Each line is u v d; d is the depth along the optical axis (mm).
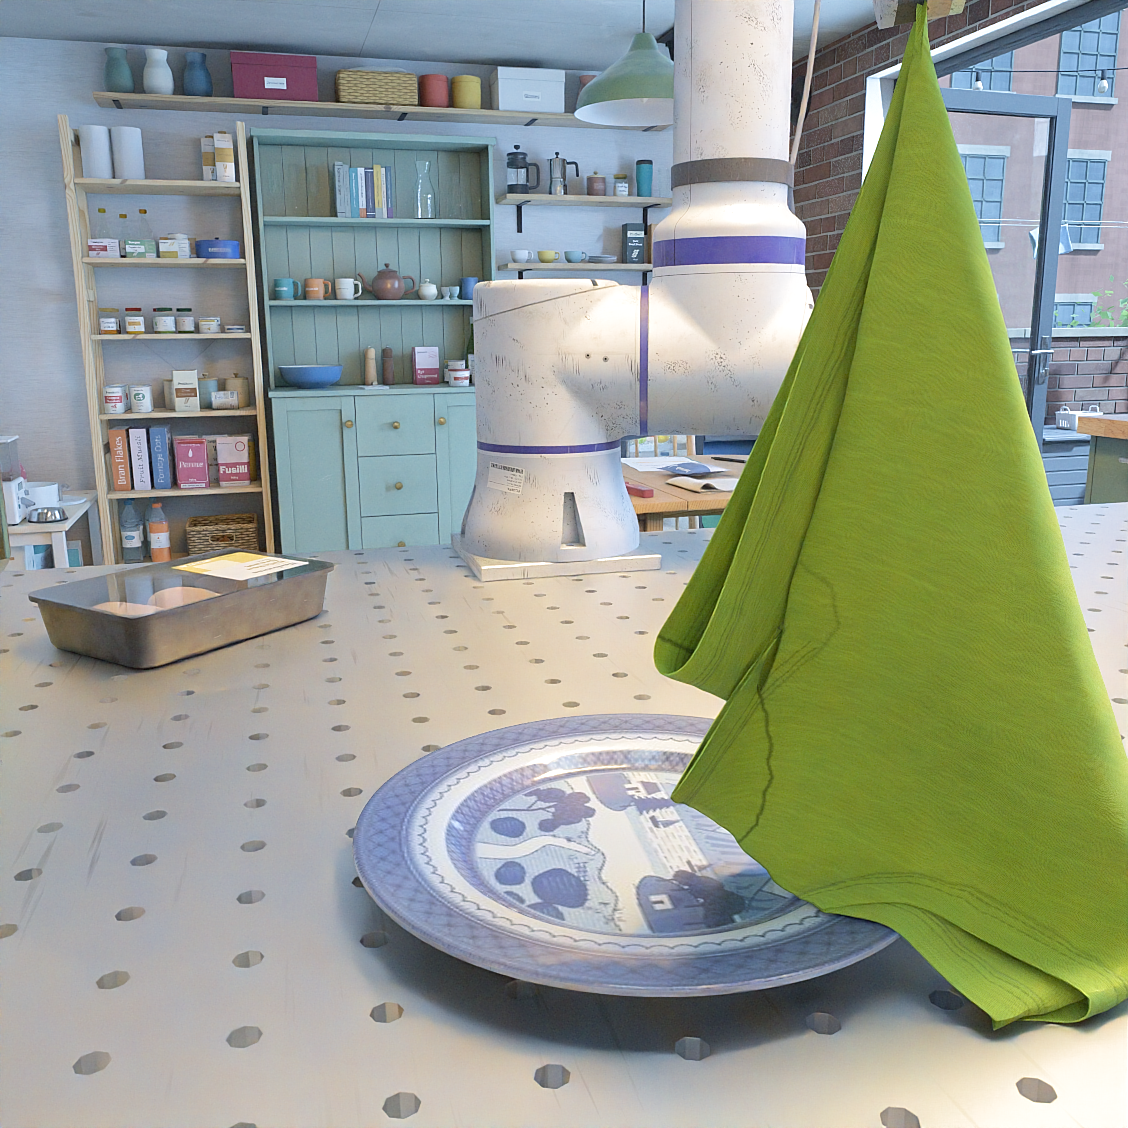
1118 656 805
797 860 466
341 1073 361
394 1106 352
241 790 586
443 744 648
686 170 1041
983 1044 372
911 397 400
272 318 4692
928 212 389
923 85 385
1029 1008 378
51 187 4381
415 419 4539
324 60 4570
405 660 815
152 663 793
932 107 385
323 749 642
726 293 1027
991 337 392
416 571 1117
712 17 996
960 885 426
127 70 4267
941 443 398
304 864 503
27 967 424
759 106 1010
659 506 2272
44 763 626
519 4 3882
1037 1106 342
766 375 1041
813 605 438
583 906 447
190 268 4591
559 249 5020
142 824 546
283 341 4724
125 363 4596
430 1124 337
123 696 740
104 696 741
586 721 623
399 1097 352
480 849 497
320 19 4041
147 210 4498
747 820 484
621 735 607
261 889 481
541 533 1076
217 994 405
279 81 4369
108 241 4220
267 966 423
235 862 506
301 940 440
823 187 4595
